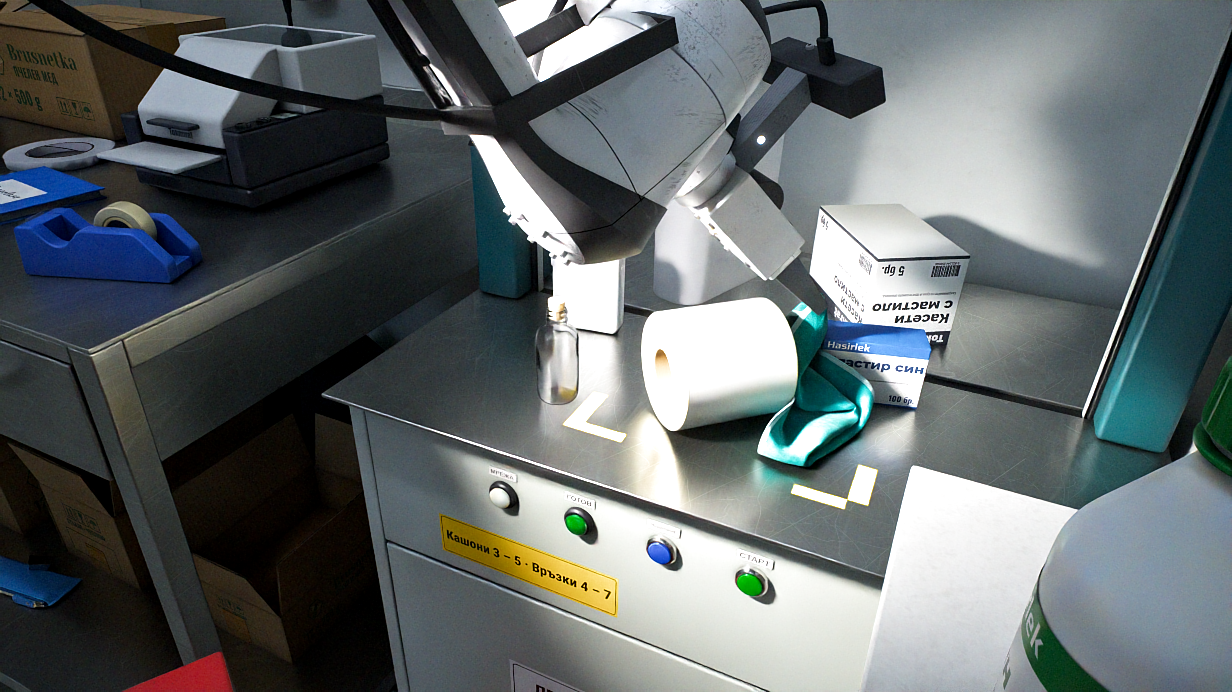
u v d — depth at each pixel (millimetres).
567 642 792
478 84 347
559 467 651
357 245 907
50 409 720
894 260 789
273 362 863
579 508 697
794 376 668
